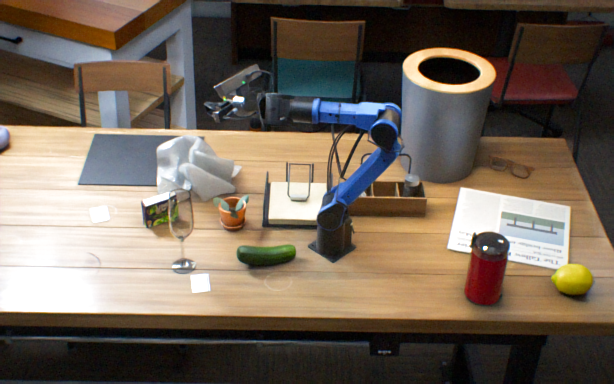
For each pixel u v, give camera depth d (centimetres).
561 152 270.6
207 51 513.9
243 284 218.6
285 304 213.4
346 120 205.5
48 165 256.4
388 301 215.4
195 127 416.5
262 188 250.8
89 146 265.0
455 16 488.4
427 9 485.9
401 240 234.2
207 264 224.1
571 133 455.1
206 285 217.2
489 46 499.0
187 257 226.0
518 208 246.3
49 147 263.9
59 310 209.3
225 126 449.8
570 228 240.7
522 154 269.0
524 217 243.1
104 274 219.9
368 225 238.9
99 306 210.8
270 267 224.0
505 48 448.5
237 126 450.2
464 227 238.7
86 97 376.6
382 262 226.9
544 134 447.1
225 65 501.1
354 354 327.3
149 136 269.5
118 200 244.2
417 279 222.1
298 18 488.3
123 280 218.3
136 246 228.8
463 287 220.3
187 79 397.0
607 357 330.2
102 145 264.7
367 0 396.4
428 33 494.1
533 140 275.5
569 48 363.8
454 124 242.6
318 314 211.0
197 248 229.0
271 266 224.3
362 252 229.8
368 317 210.8
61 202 242.6
